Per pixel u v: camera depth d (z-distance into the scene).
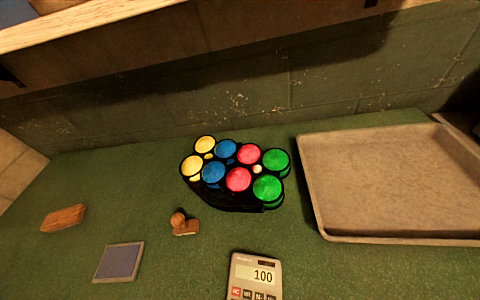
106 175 0.660
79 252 0.478
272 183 0.416
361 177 0.444
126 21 0.435
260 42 0.453
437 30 0.415
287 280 0.345
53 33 0.208
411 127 0.467
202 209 0.484
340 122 0.583
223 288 0.358
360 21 0.410
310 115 0.607
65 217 0.526
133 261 0.422
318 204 0.424
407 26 0.412
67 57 0.507
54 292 0.424
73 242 0.503
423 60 0.463
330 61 0.477
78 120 0.682
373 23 0.411
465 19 0.397
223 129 0.675
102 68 0.526
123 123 0.680
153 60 0.500
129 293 0.389
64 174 0.719
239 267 0.361
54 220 0.527
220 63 0.496
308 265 0.353
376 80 0.508
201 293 0.361
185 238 0.442
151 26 0.440
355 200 0.412
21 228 0.579
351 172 0.459
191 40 0.458
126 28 0.446
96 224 0.526
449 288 0.293
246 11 0.408
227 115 0.626
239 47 0.464
